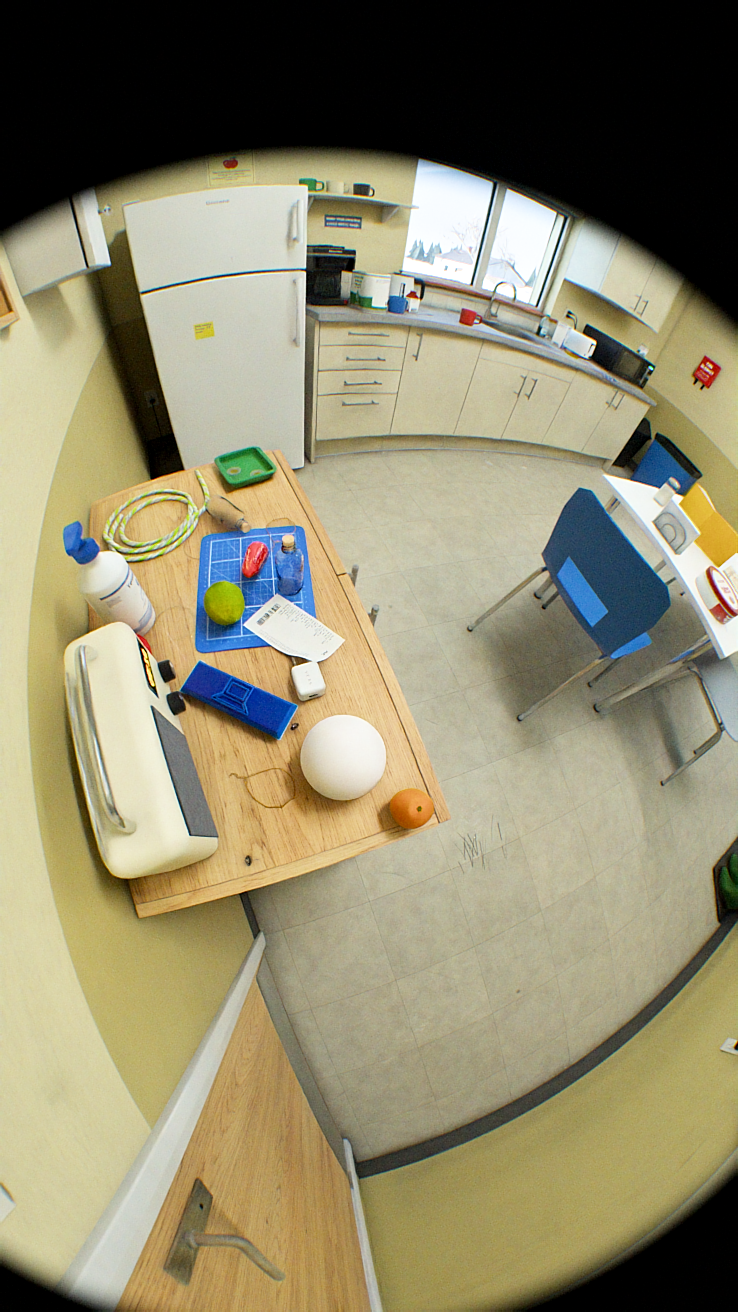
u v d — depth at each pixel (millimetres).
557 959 1097
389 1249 366
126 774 298
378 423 1510
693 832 1213
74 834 348
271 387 1129
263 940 1094
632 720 1352
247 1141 359
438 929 1139
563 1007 1040
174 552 548
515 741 1312
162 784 303
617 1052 860
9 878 225
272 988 1005
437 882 1181
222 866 428
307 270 692
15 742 286
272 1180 330
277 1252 174
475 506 1650
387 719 478
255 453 612
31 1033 168
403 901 1164
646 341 793
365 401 1357
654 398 1275
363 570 1496
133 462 1143
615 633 797
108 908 361
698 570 721
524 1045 1005
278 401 1211
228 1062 470
